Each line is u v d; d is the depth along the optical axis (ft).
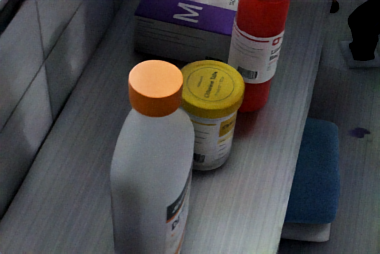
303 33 3.137
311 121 4.127
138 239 1.952
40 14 2.075
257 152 2.617
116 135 2.489
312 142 3.987
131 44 2.802
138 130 1.722
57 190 2.277
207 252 2.284
